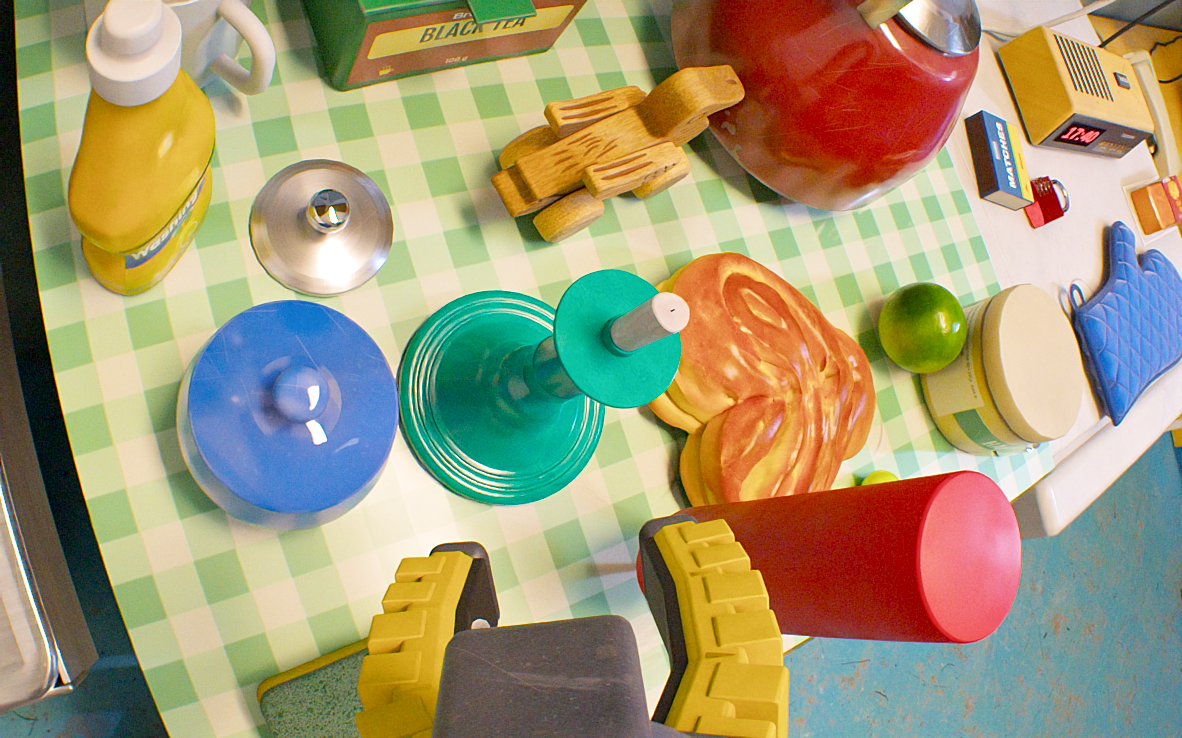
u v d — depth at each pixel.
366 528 0.355
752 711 0.126
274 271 0.357
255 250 0.359
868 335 0.507
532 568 0.383
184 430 0.287
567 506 0.398
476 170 0.416
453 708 0.083
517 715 0.081
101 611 0.991
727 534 0.177
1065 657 1.799
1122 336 0.649
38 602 0.275
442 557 0.182
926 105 0.408
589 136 0.382
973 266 0.572
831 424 0.418
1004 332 0.463
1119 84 0.695
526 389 0.351
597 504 0.404
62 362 0.312
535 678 0.086
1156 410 0.715
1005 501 0.235
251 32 0.308
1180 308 0.730
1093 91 0.661
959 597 0.218
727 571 0.167
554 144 0.380
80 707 0.941
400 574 0.177
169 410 0.329
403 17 0.346
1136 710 1.926
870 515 0.240
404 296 0.386
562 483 0.389
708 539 0.176
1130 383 0.640
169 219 0.287
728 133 0.452
